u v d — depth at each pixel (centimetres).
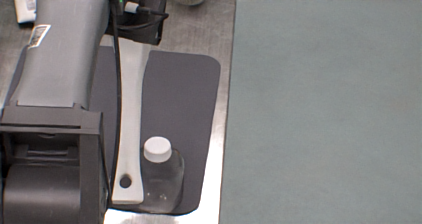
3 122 71.0
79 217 73.5
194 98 131.7
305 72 239.7
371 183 218.3
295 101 233.4
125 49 111.9
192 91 132.5
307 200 214.7
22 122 71.1
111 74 134.0
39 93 73.5
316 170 220.1
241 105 232.0
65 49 78.0
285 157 222.2
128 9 99.0
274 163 221.0
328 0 256.8
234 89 235.2
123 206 119.8
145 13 99.0
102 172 74.5
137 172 104.0
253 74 238.6
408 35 249.4
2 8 142.3
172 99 131.4
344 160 222.3
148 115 129.5
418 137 227.5
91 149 71.0
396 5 256.5
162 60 136.1
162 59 136.2
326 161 221.9
